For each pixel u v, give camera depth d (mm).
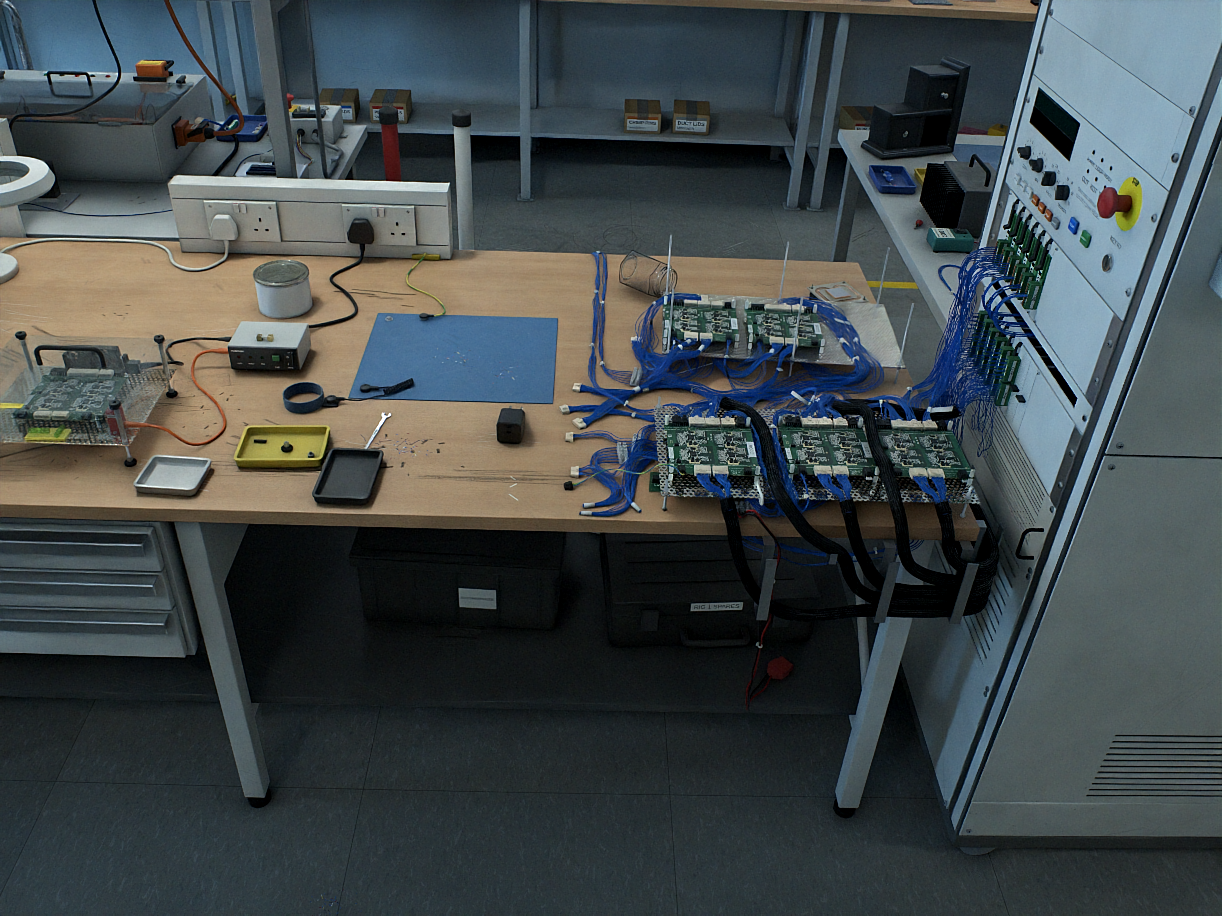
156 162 2483
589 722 2254
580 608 2150
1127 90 1365
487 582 2027
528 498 1583
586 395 1821
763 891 1946
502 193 4597
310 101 4873
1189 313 1292
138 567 1635
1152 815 1878
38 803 2033
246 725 1910
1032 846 1927
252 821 2023
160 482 1575
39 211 2357
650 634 2050
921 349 3134
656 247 4206
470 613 2076
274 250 2213
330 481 1593
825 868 1990
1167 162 1267
